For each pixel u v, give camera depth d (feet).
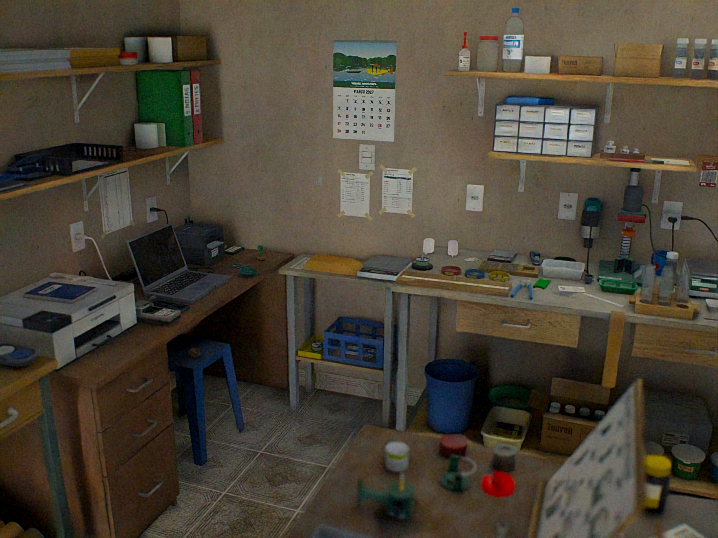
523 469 5.275
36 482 8.193
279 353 12.254
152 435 8.508
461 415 9.873
